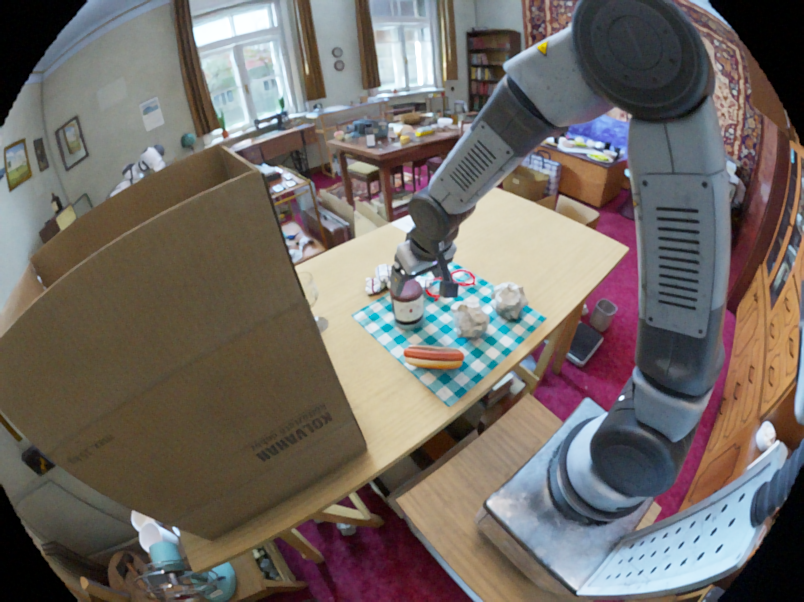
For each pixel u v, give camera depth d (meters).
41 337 0.134
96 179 2.268
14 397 0.115
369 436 0.560
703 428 1.031
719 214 0.119
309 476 0.471
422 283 0.833
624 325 1.616
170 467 0.278
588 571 0.260
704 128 0.101
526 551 0.311
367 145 2.019
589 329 1.561
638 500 0.249
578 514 0.325
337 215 2.255
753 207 1.342
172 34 1.927
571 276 0.838
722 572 0.051
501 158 0.266
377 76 3.576
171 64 2.159
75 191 2.128
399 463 1.096
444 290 0.464
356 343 0.734
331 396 0.392
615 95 0.135
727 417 0.846
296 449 0.407
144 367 0.213
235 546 0.400
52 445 0.159
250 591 0.529
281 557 0.892
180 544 0.601
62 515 0.441
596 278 0.822
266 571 0.854
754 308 1.063
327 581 0.864
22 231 1.137
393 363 0.682
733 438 0.677
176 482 0.293
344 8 2.859
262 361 0.295
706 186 0.118
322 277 0.938
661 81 0.103
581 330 1.564
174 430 0.262
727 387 1.032
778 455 0.075
